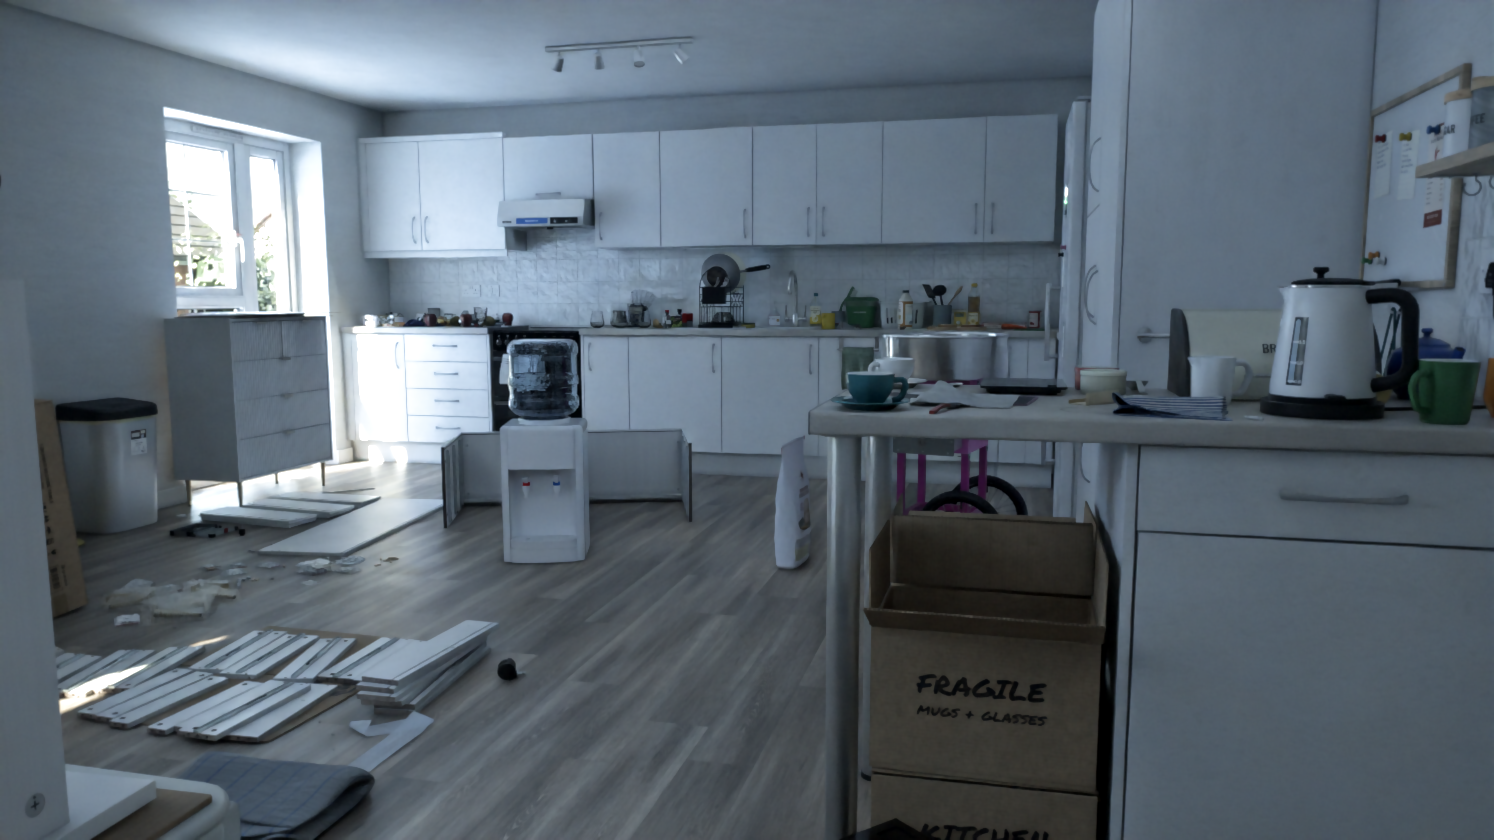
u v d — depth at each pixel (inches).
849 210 249.90
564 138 265.45
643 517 208.46
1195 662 67.30
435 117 287.17
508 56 223.76
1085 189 158.29
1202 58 107.61
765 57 225.33
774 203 254.16
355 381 276.89
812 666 124.33
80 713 109.19
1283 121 106.46
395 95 266.68
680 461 224.87
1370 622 64.46
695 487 241.06
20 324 25.52
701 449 255.28
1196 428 64.81
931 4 184.68
